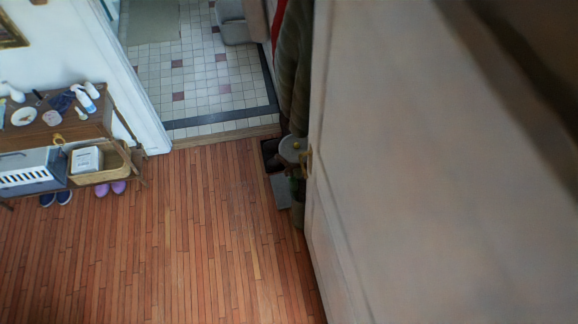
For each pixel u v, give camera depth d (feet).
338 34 2.768
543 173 1.070
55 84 6.876
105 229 8.174
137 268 7.700
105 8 10.068
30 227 8.238
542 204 1.098
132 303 7.333
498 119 1.210
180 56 11.062
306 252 7.805
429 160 1.756
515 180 1.189
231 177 8.811
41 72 6.599
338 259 4.714
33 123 6.455
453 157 1.521
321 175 4.570
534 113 1.157
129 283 7.541
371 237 2.985
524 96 1.194
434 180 1.746
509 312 1.394
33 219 8.339
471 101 1.330
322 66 3.400
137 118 8.052
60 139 6.699
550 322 1.166
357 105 2.658
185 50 11.196
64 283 7.571
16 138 6.470
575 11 1.340
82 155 8.055
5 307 7.351
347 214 3.658
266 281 7.503
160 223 8.222
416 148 1.864
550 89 1.504
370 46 2.195
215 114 9.850
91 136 6.786
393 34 1.837
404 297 2.495
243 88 10.328
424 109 1.679
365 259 3.317
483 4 1.813
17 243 8.047
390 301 2.828
